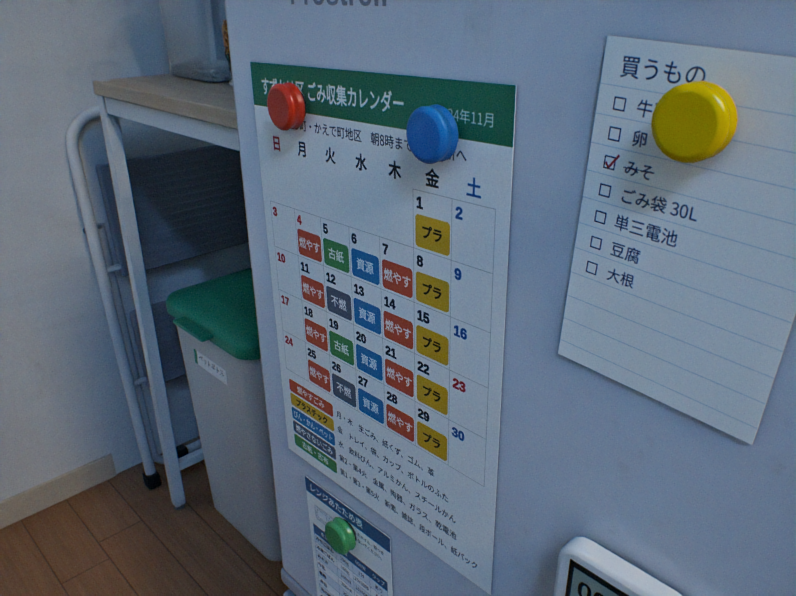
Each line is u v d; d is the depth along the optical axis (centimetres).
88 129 125.9
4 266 122.7
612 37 25.4
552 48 27.5
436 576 45.0
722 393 26.4
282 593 121.6
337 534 50.3
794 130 21.9
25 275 125.7
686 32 23.5
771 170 22.7
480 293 34.3
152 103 93.5
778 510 26.2
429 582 45.9
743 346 25.2
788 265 23.2
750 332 24.9
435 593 45.7
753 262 24.1
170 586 123.0
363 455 46.9
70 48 119.6
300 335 48.4
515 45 28.7
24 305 127.2
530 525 36.8
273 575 125.4
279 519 60.8
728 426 26.6
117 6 123.0
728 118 22.2
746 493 27.0
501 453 36.8
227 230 147.2
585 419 31.9
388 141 35.9
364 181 38.3
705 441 27.7
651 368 28.4
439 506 42.2
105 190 128.0
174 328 143.2
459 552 42.1
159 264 138.1
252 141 45.7
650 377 28.5
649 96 25.0
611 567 31.7
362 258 40.5
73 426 141.2
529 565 37.9
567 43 26.9
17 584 123.2
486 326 34.7
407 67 33.6
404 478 44.1
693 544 29.5
